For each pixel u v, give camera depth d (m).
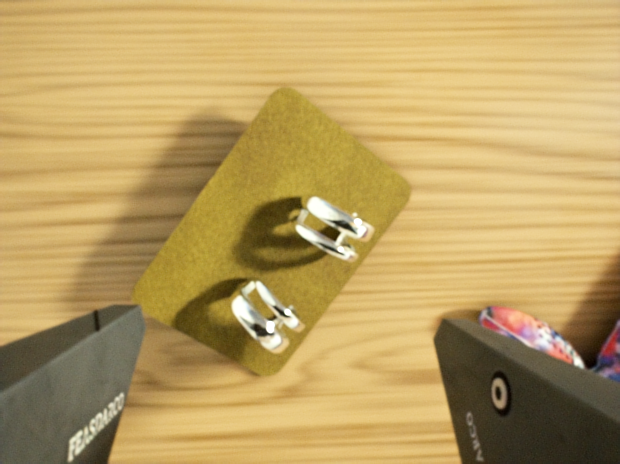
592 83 0.155
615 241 0.162
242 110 0.152
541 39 0.153
